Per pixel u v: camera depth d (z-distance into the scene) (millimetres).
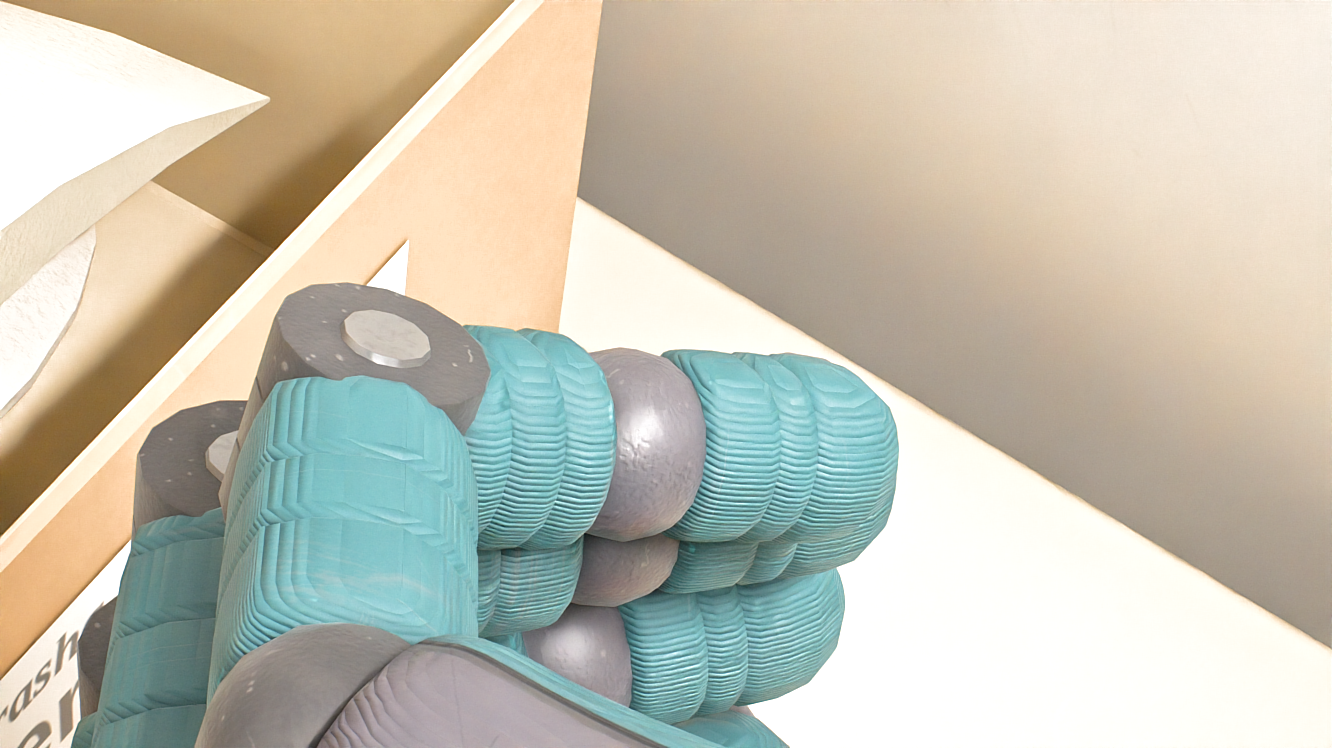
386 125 389
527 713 189
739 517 237
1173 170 398
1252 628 401
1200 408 419
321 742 189
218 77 371
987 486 410
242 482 215
